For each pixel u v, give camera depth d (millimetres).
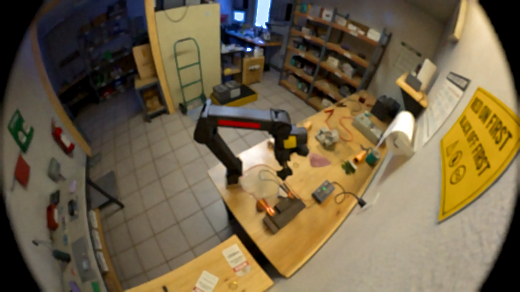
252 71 2859
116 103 2456
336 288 211
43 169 474
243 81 2930
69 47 1190
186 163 1817
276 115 479
